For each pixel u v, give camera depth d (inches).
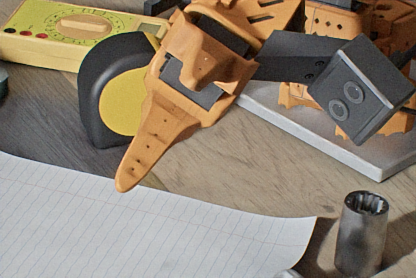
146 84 26.09
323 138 35.26
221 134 35.96
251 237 31.75
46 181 33.30
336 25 32.98
